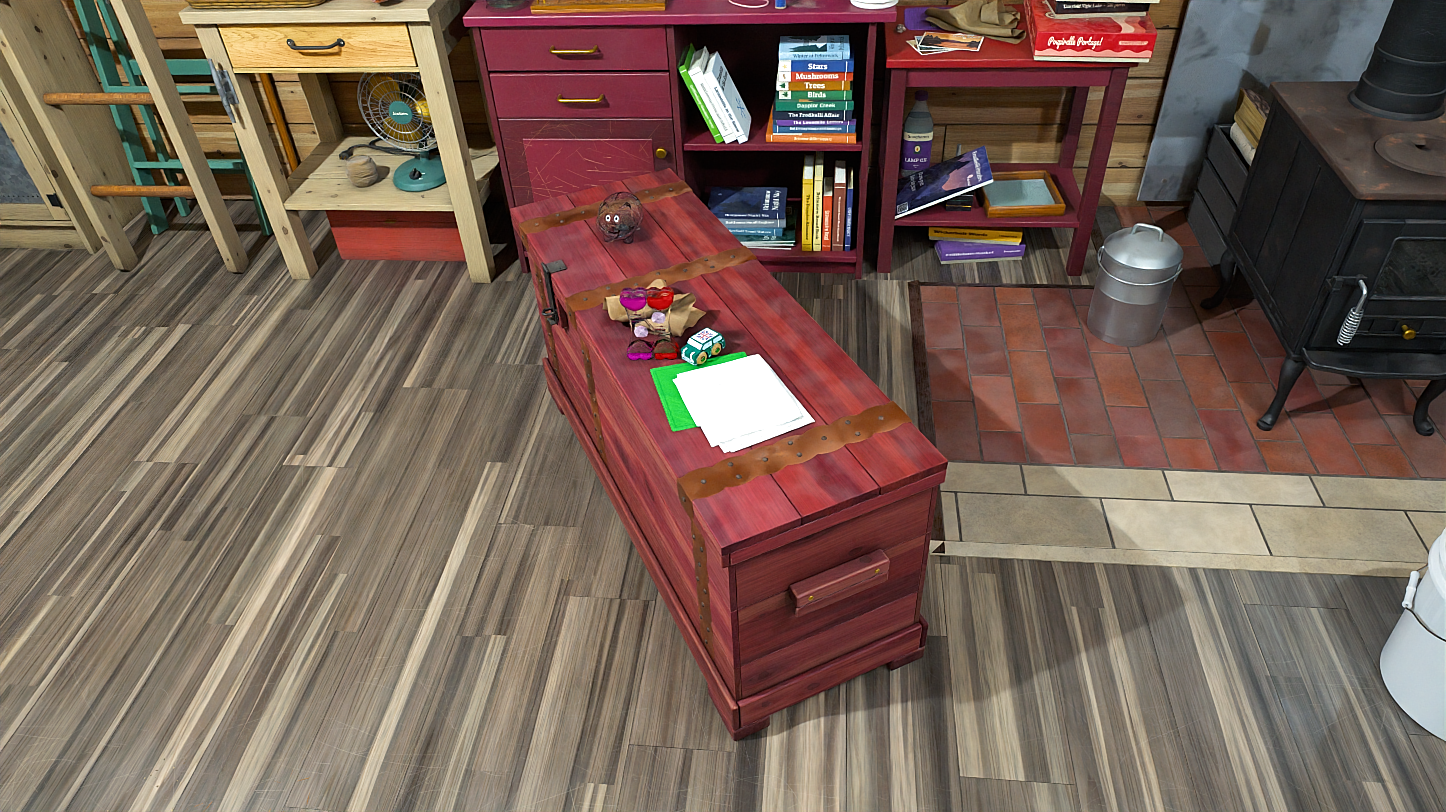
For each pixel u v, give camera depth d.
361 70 2.487
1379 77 2.052
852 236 2.838
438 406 2.457
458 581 2.023
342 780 1.697
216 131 3.184
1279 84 2.212
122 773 1.727
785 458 1.506
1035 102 2.838
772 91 2.829
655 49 2.427
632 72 2.481
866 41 2.481
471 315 2.756
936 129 2.923
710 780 1.665
